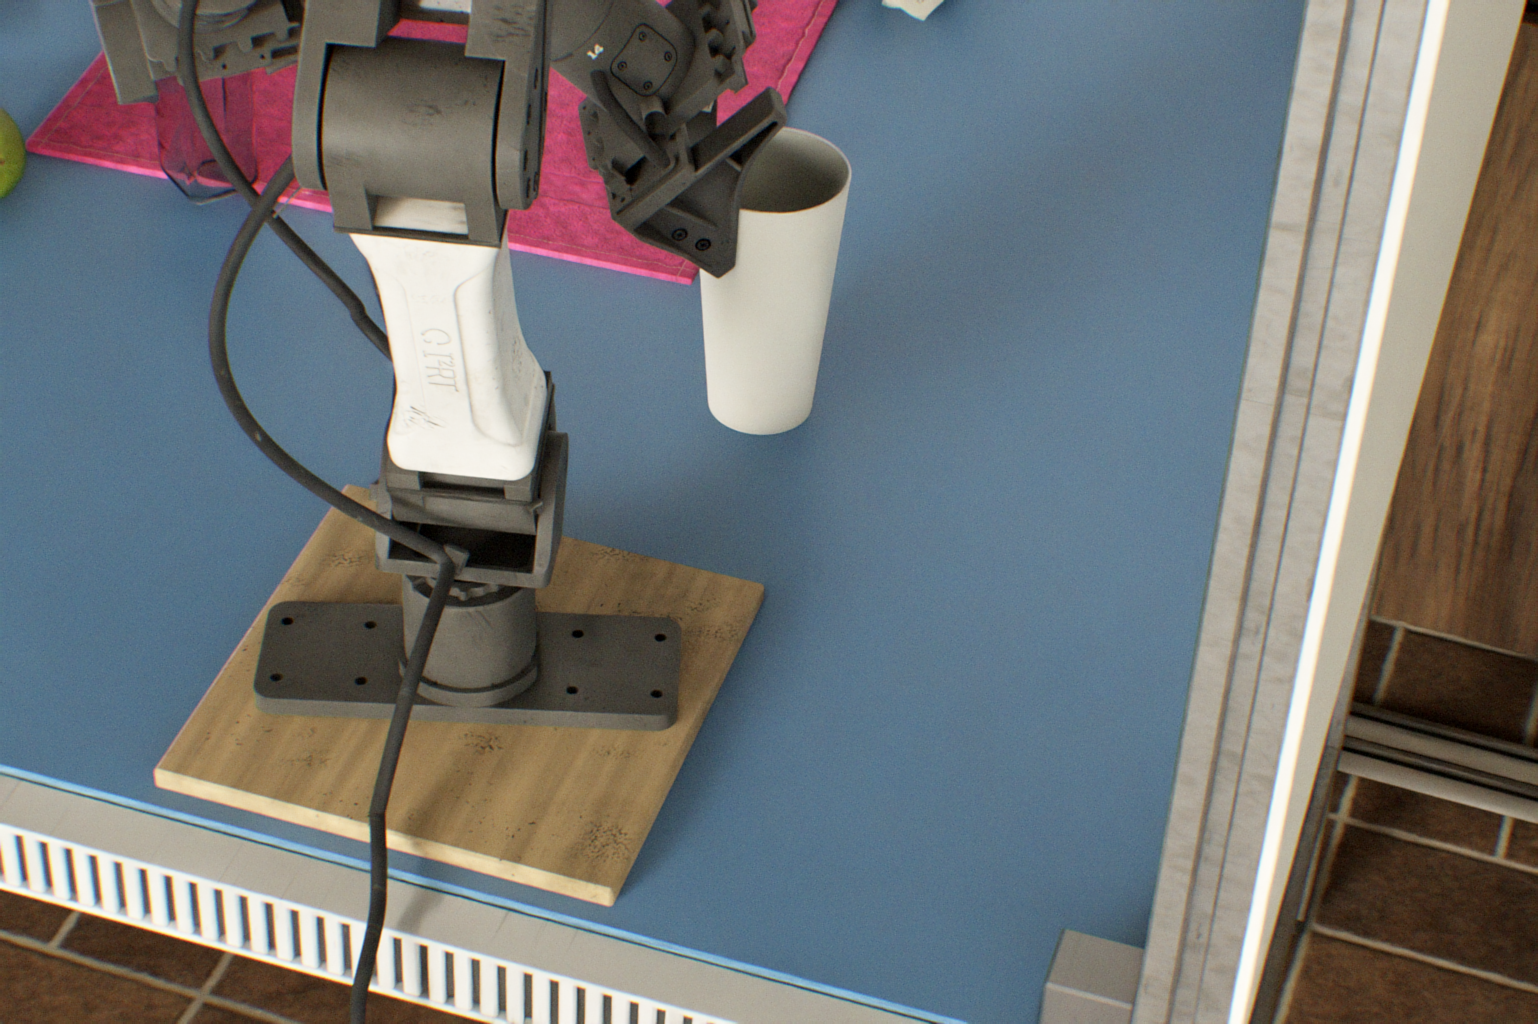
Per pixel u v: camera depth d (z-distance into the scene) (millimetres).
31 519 1659
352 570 1622
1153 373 1795
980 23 2073
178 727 1547
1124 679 1601
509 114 1247
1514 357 2619
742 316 1683
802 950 1454
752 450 1728
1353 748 2836
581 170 1917
